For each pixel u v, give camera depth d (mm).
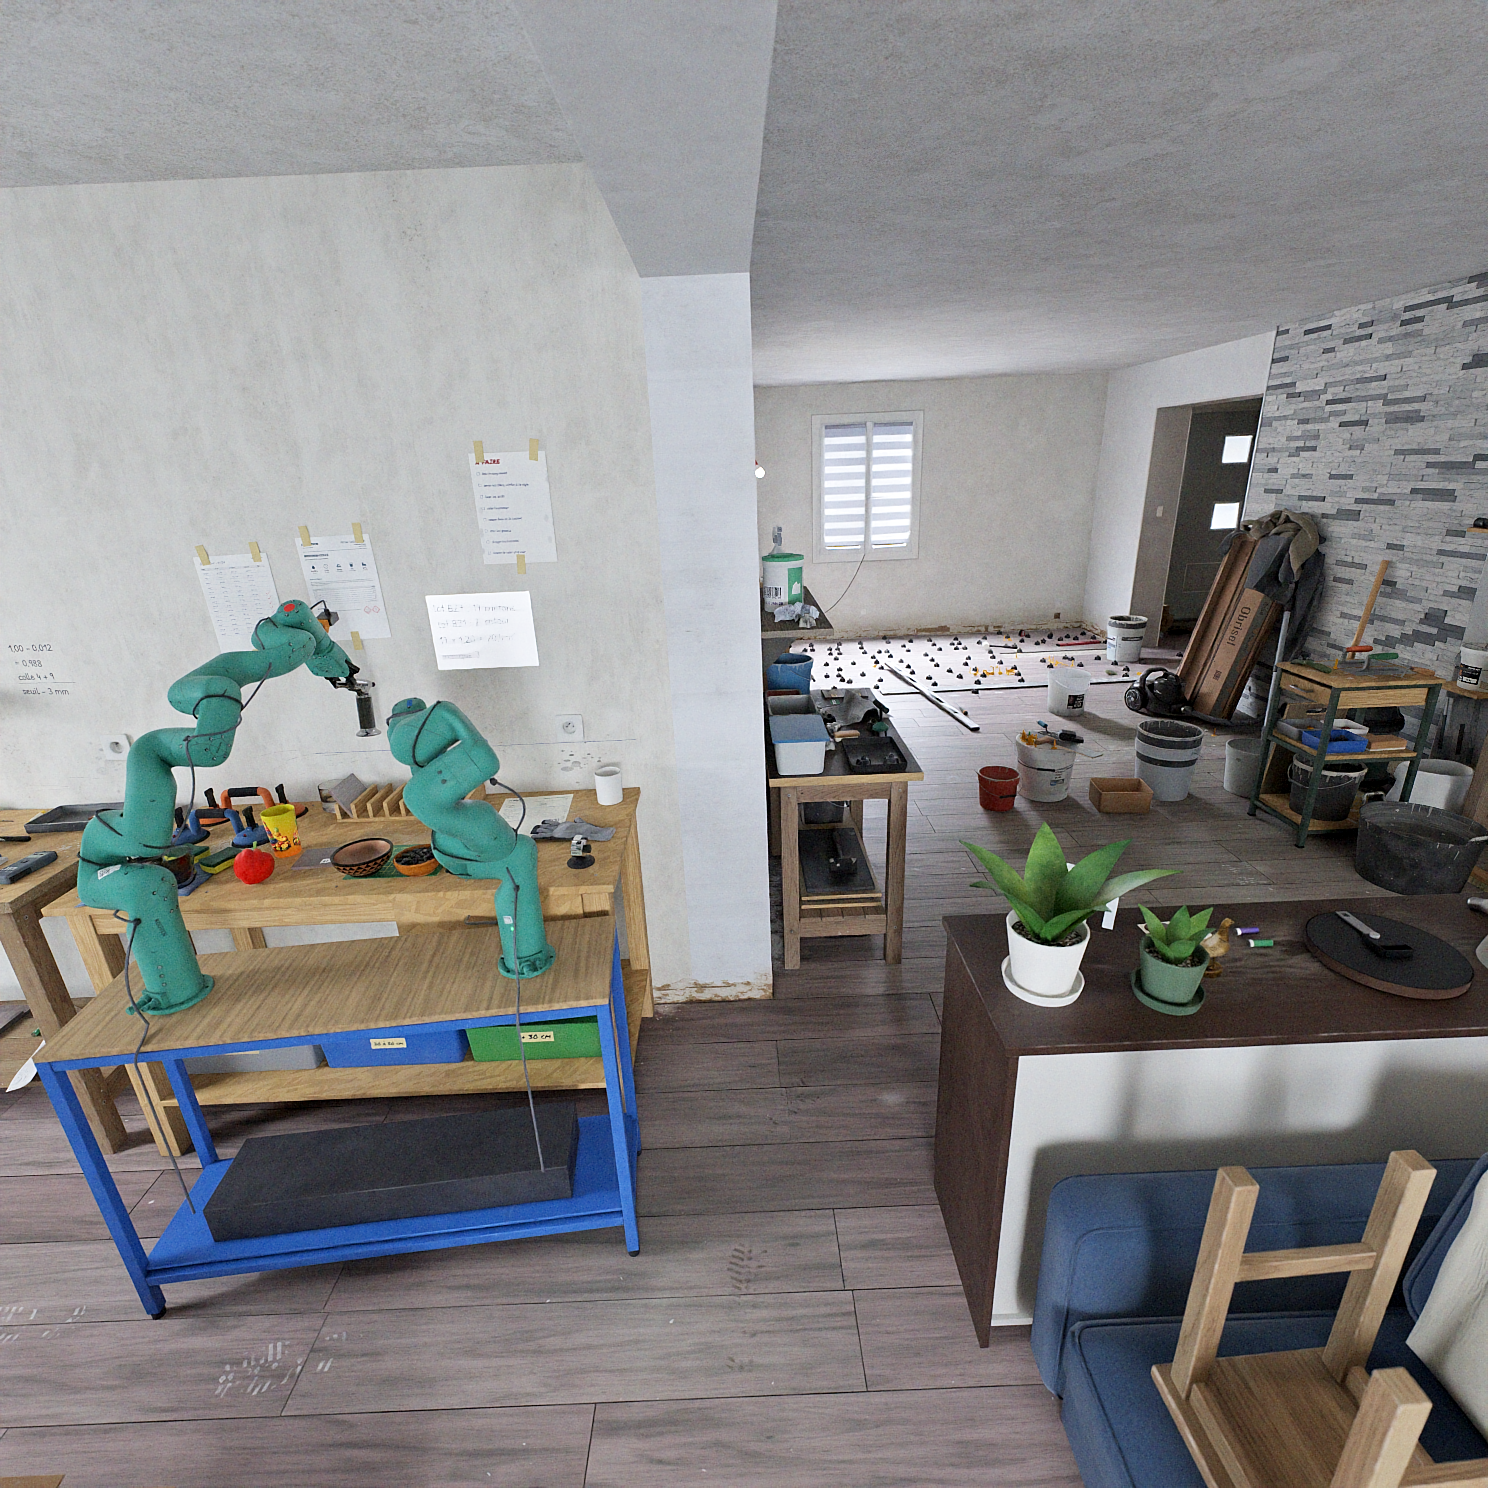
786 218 2324
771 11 820
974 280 3252
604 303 1941
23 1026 2377
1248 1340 1210
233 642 2225
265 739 2331
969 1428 1472
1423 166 2117
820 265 2894
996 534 7793
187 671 2254
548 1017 1566
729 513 2122
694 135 1116
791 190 2089
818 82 1503
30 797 2386
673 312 1950
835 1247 1823
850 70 1462
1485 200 2450
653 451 2064
